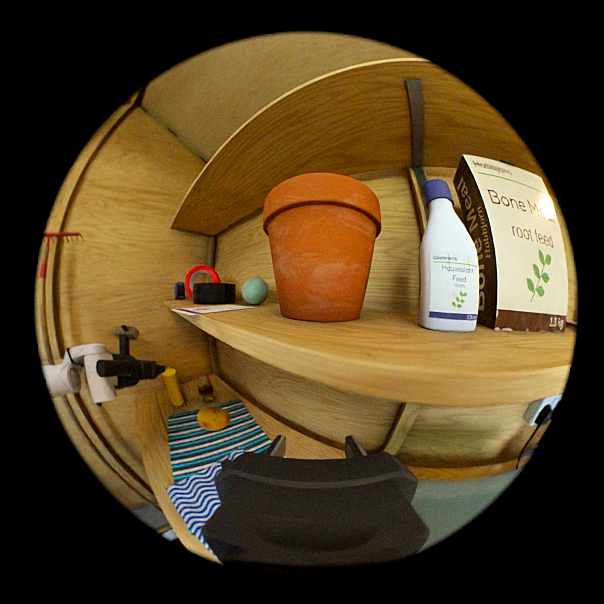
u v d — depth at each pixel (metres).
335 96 0.070
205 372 0.641
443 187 0.078
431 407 0.207
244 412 0.420
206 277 0.632
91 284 0.169
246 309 0.224
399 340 0.080
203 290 0.279
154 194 0.325
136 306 0.356
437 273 0.093
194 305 0.254
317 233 0.120
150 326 0.412
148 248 0.375
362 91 0.054
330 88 0.058
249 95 0.176
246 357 0.524
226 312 0.182
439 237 0.089
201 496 0.091
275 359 0.083
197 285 0.279
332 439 0.341
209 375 0.619
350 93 0.061
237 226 0.530
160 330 0.452
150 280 0.405
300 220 0.120
